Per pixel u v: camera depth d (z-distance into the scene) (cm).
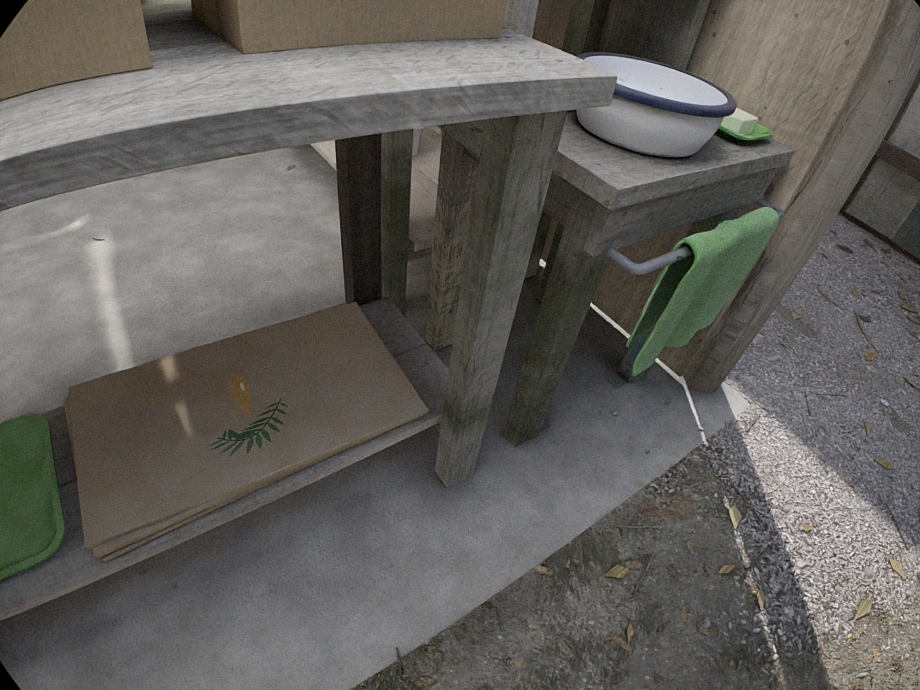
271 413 70.4
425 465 91.8
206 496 60.1
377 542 80.3
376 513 83.9
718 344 105.6
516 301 60.5
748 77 78.2
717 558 85.3
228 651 65.3
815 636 76.1
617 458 98.5
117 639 63.3
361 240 87.1
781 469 101.5
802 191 80.6
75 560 55.6
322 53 34.6
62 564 54.8
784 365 126.3
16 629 60.0
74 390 67.9
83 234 128.1
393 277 107.5
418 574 77.5
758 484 98.0
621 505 91.0
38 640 60.1
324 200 154.4
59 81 26.6
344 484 86.9
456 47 40.0
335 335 83.1
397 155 87.7
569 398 108.3
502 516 86.5
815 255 174.6
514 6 57.7
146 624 65.7
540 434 100.3
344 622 70.8
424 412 74.6
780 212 76.4
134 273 119.1
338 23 35.3
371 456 91.7
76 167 22.3
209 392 71.4
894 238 190.5
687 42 78.2
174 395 70.1
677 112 54.4
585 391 110.4
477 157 77.0
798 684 70.2
